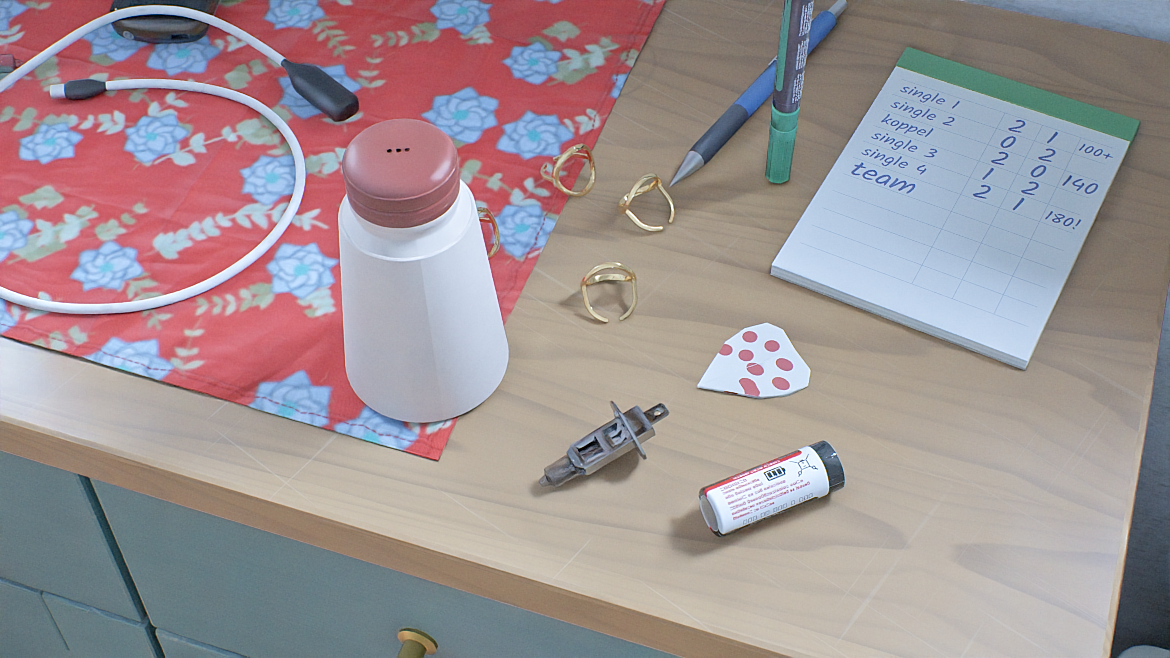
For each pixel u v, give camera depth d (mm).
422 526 574
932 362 619
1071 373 614
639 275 649
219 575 669
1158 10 740
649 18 751
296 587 653
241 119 710
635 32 744
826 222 659
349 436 600
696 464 590
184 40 739
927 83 713
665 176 686
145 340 630
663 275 649
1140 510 1001
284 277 650
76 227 669
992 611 549
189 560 668
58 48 732
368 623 655
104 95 722
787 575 559
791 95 643
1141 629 1091
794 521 573
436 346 574
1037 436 595
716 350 624
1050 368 616
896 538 568
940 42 739
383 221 536
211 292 645
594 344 627
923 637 543
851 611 549
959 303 630
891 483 583
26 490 672
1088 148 685
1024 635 543
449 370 584
